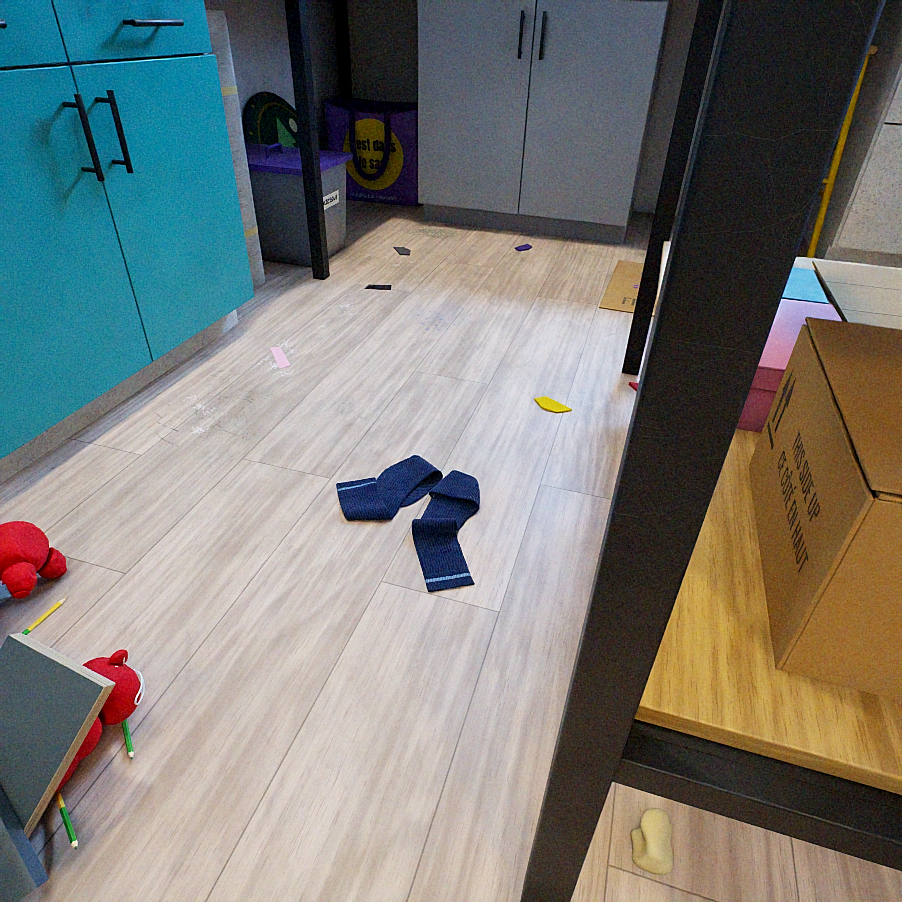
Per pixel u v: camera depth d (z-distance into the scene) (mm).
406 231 2391
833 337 517
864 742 405
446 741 730
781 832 401
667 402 252
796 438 507
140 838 636
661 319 235
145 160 1174
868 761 395
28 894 593
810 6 174
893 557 372
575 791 432
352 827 650
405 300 1827
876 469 365
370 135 2574
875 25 173
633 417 270
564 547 1001
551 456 1205
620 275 2047
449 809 668
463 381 1438
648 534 292
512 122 2170
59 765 583
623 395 1408
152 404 1316
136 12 1091
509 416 1320
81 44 1004
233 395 1356
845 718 419
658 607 315
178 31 1190
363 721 747
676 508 279
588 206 2247
